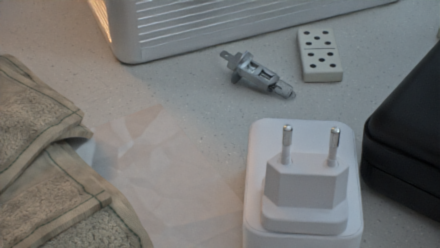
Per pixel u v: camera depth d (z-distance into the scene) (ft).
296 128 1.174
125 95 1.423
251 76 1.398
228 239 1.133
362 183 1.223
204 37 1.507
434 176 1.072
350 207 1.038
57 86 1.451
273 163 0.980
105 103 1.406
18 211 1.093
